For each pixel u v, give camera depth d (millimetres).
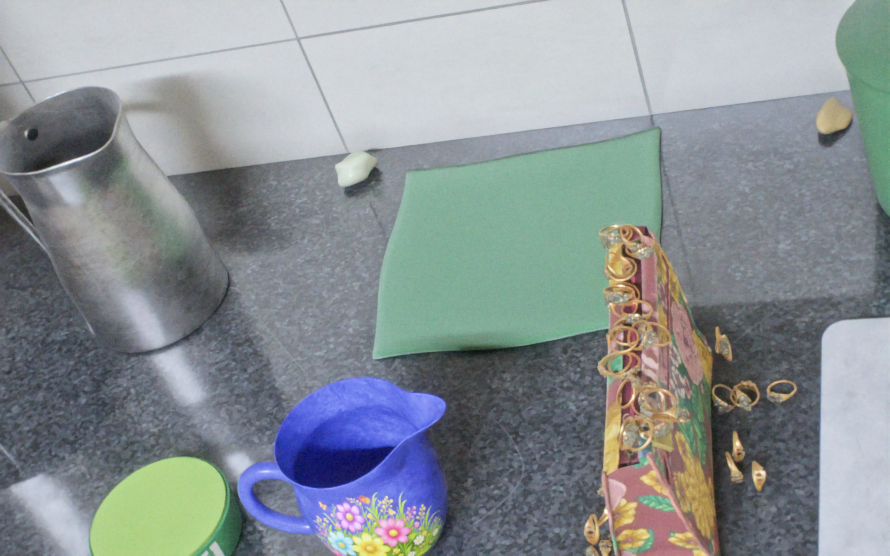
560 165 1208
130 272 1135
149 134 1357
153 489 1016
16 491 1112
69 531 1060
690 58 1180
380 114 1286
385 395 911
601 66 1203
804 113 1170
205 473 1011
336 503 865
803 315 1001
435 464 901
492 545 931
